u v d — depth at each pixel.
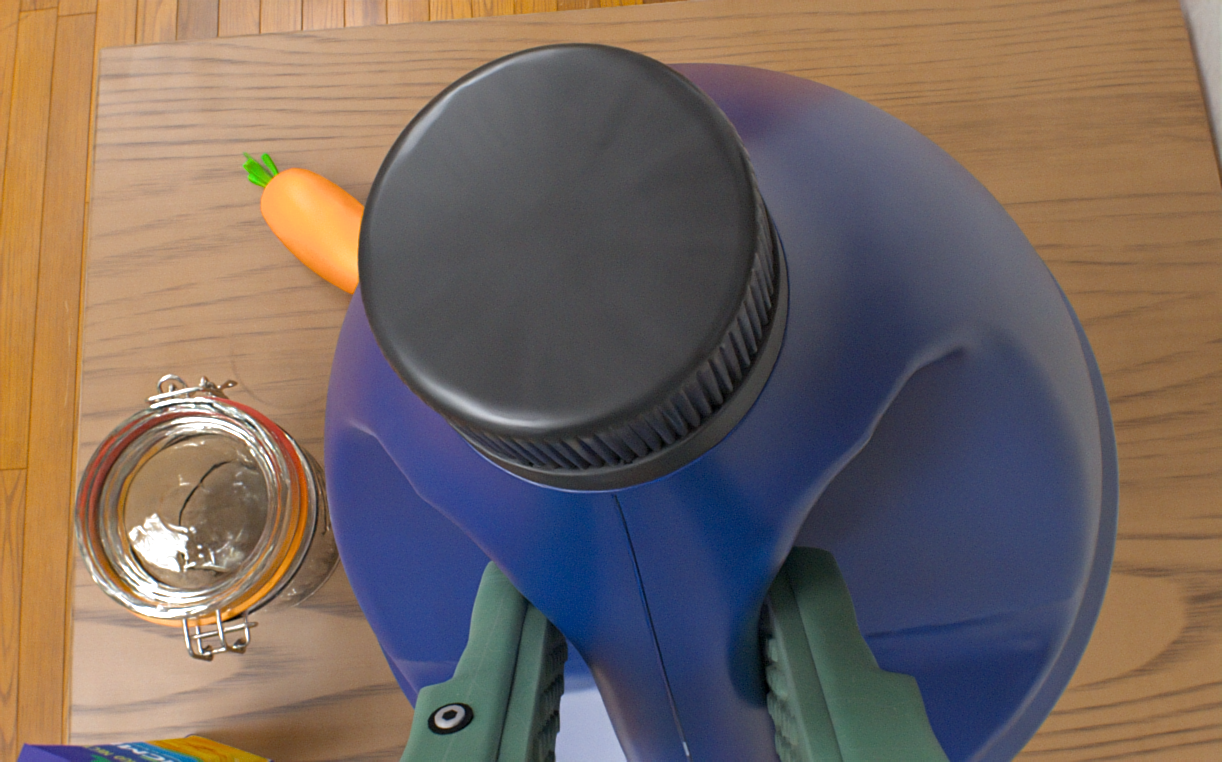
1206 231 0.555
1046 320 0.162
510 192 0.104
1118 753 0.502
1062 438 0.162
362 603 0.200
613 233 0.100
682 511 0.120
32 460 1.344
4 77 1.463
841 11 0.592
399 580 0.191
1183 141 0.566
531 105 0.106
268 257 0.576
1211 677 0.508
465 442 0.122
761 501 0.123
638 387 0.096
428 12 1.454
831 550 0.176
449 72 0.595
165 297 0.573
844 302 0.126
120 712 0.528
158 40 1.464
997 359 0.148
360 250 0.106
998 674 0.190
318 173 0.585
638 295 0.099
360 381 0.150
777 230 0.120
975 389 0.152
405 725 0.520
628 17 0.597
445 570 0.187
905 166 0.151
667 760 0.148
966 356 0.146
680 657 0.133
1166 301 0.548
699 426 0.110
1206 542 0.521
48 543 1.320
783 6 0.594
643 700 0.139
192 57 0.604
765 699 0.148
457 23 0.601
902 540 0.175
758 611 0.134
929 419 0.156
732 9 0.595
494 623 0.141
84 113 1.445
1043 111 0.573
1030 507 0.171
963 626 0.187
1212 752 0.500
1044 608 0.186
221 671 0.530
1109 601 0.518
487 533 0.130
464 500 0.130
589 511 0.120
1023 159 0.568
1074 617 0.192
